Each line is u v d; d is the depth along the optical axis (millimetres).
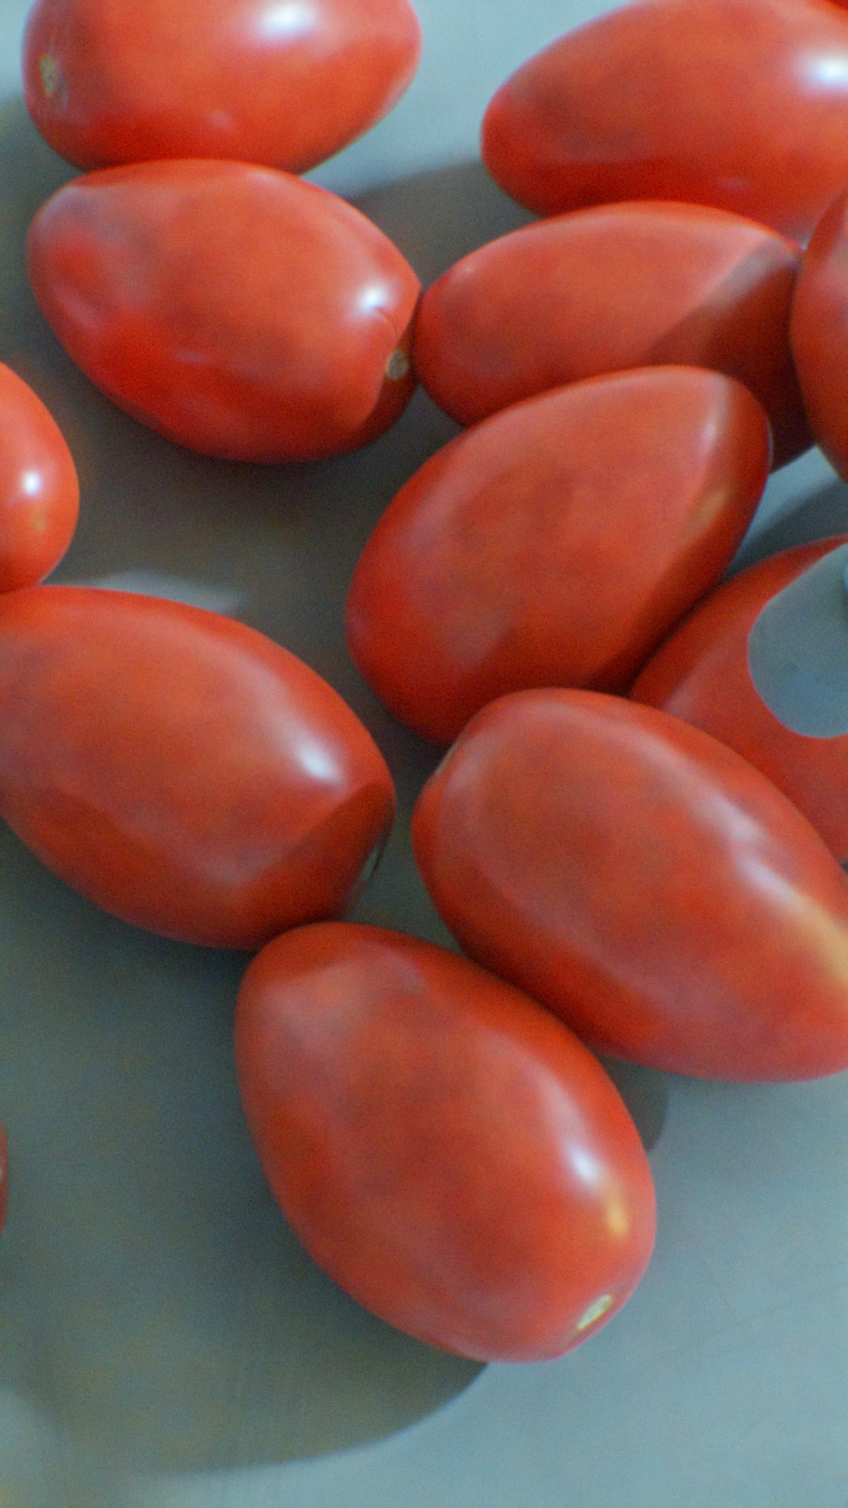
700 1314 472
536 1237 433
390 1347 467
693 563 493
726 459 493
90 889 481
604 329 515
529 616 487
